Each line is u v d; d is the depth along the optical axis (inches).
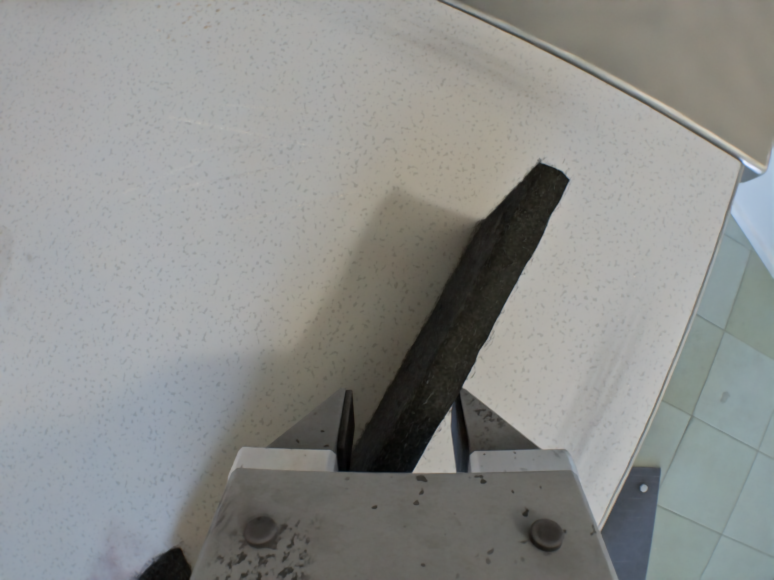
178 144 8.87
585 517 3.08
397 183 8.80
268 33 9.19
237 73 9.07
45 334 8.39
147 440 8.18
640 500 41.26
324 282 8.56
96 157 8.84
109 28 9.21
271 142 8.89
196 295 8.51
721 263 44.76
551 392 8.35
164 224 8.68
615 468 8.18
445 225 8.71
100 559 7.87
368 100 9.01
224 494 3.41
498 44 9.19
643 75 9.16
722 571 40.82
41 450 8.11
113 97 9.00
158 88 9.03
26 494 8.00
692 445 42.48
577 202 8.79
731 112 9.09
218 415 8.25
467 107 9.01
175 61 9.10
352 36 9.19
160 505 8.03
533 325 8.50
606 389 8.36
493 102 9.03
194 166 8.82
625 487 41.42
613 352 8.45
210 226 8.68
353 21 9.23
